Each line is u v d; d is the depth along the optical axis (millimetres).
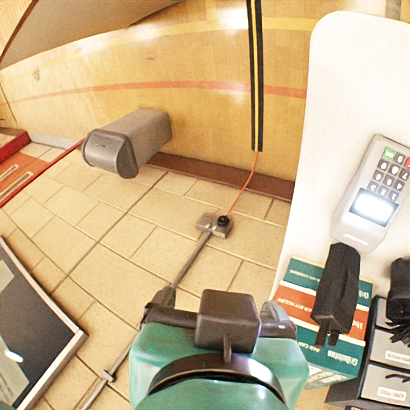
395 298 286
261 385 80
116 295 862
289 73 871
